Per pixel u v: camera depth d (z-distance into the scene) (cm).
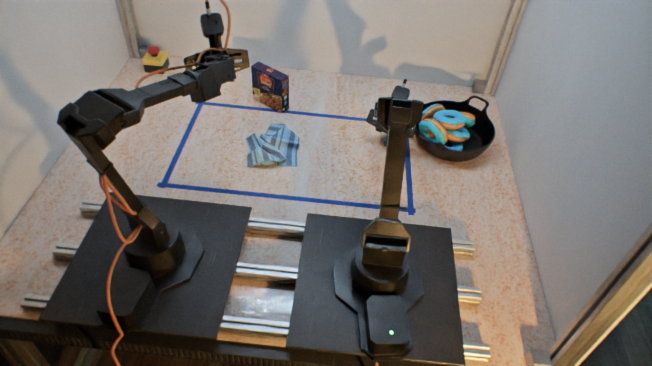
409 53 176.9
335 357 107.5
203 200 136.4
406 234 106.5
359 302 111.9
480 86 179.7
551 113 129.2
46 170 138.8
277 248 126.6
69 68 144.8
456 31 169.5
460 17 165.9
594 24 111.0
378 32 172.2
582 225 106.8
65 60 142.3
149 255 108.2
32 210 130.0
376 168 150.0
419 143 155.9
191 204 130.3
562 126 121.8
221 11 171.5
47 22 132.2
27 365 129.8
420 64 179.6
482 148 149.4
